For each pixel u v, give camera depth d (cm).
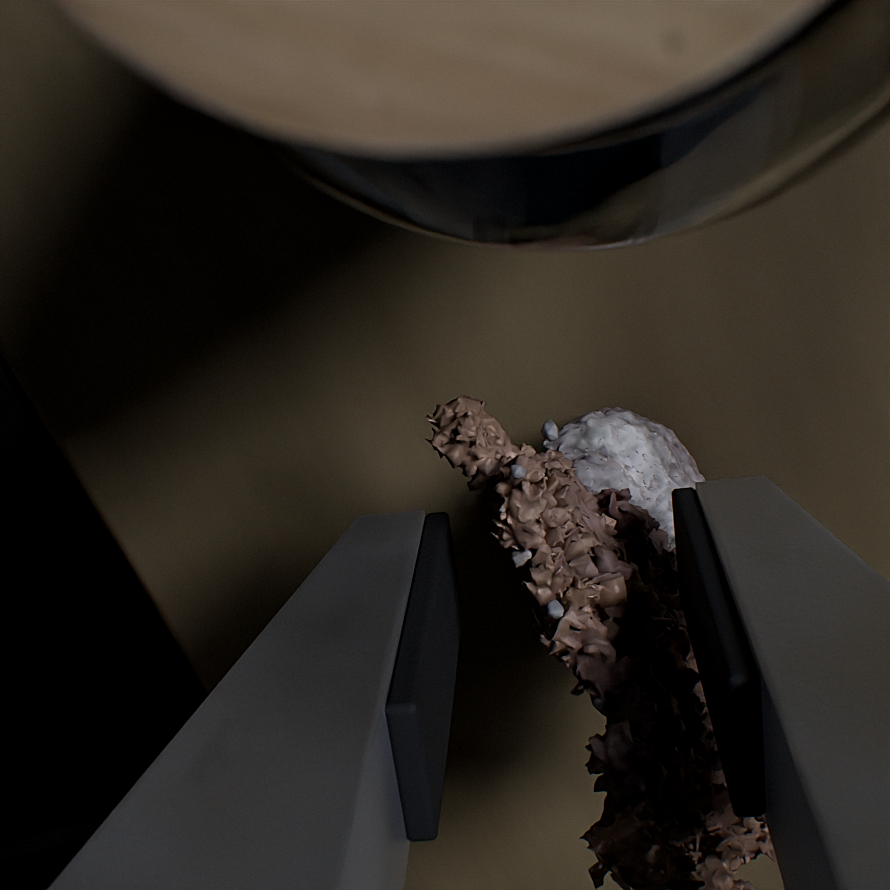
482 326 12.5
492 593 13.8
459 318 12.5
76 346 13.2
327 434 13.3
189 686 124.5
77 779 132.2
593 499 11.2
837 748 6.3
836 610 7.8
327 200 12.1
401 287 12.4
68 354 13.3
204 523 14.0
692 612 9.4
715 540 9.1
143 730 127.9
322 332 12.8
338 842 6.2
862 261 11.7
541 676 14.2
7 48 11.9
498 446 10.2
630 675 9.0
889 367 12.1
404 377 12.8
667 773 8.7
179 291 12.8
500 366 12.6
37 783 133.4
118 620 122.2
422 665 8.0
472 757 14.9
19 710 129.2
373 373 12.9
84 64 11.9
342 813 6.4
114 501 14.0
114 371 13.3
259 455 13.5
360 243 12.3
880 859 5.4
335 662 8.1
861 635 7.4
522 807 15.1
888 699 6.7
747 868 15.0
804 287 11.9
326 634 8.5
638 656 9.6
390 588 9.1
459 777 15.0
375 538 10.1
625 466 11.4
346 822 6.3
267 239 12.4
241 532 13.9
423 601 8.9
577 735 14.5
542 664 14.1
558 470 10.7
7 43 11.9
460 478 13.3
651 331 12.3
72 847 130.7
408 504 13.5
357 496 13.5
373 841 6.8
